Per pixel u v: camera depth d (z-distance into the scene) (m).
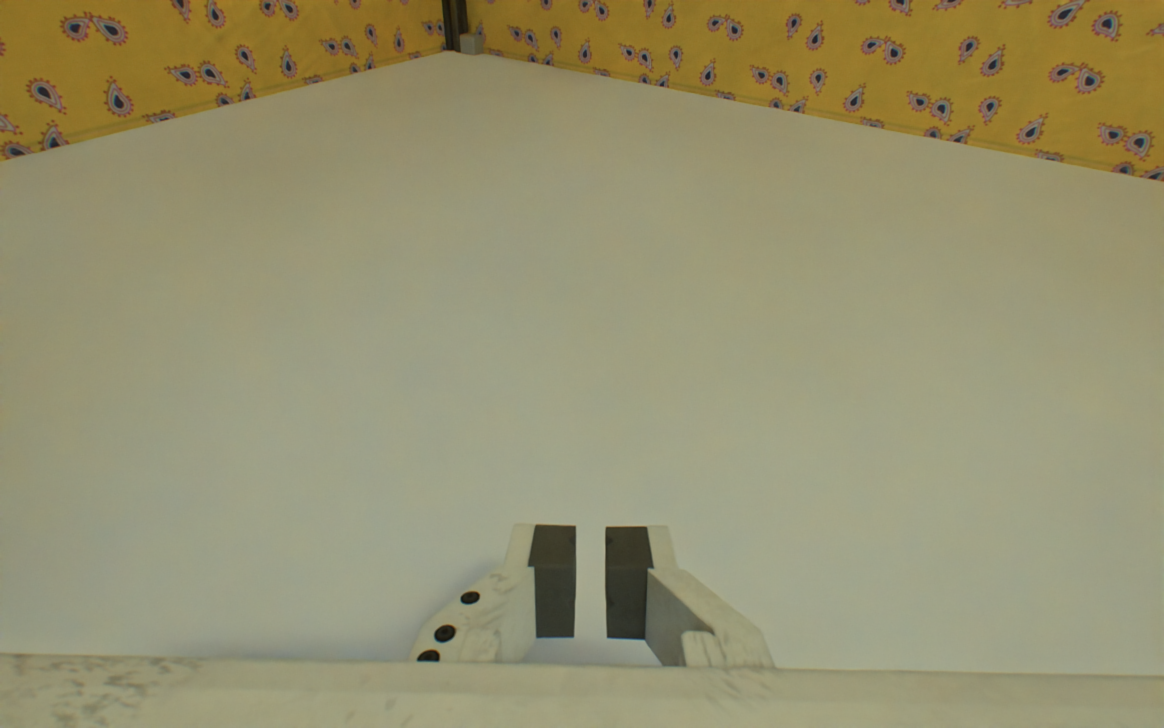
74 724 0.062
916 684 0.068
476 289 0.348
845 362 0.312
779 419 0.273
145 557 0.199
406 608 0.190
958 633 0.194
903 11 0.608
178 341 0.293
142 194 0.425
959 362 0.318
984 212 0.493
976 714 0.063
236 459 0.235
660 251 0.401
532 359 0.298
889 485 0.245
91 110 0.501
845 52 0.656
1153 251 0.450
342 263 0.363
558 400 0.274
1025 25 0.568
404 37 0.799
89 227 0.381
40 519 0.208
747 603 0.199
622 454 0.250
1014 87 0.601
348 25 0.709
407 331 0.311
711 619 0.088
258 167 0.478
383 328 0.312
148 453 0.235
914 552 0.219
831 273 0.391
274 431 0.248
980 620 0.199
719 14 0.696
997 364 0.318
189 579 0.194
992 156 0.621
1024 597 0.207
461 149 0.541
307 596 0.191
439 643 0.083
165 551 0.201
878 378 0.302
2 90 0.444
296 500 0.221
